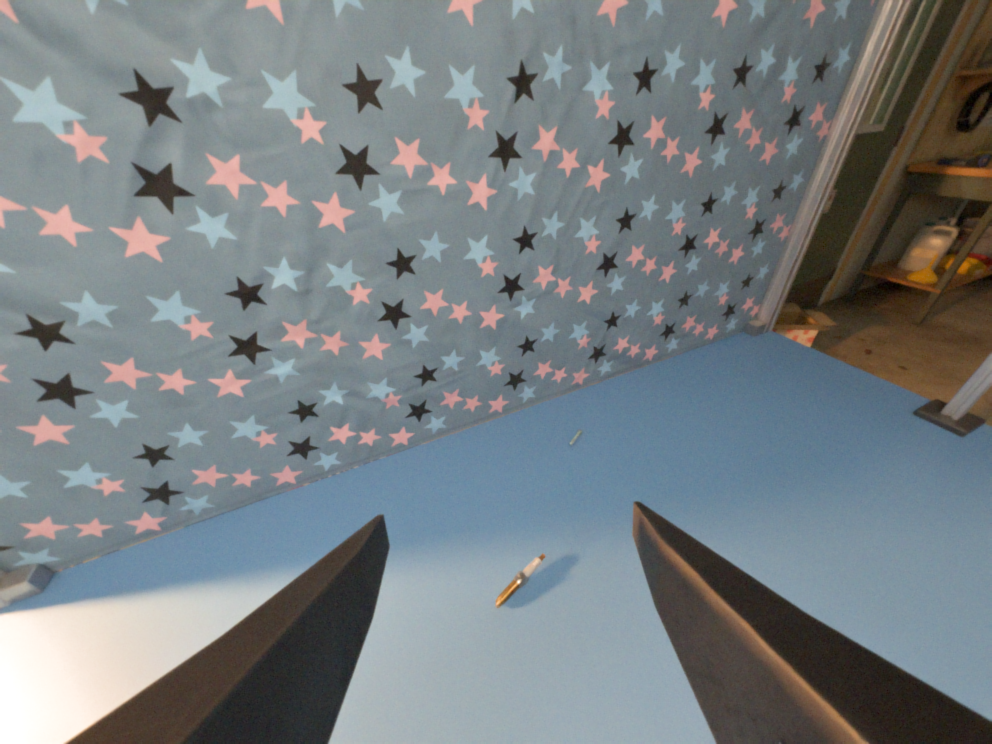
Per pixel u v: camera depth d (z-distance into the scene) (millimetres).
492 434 617
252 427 473
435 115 381
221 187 341
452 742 315
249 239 370
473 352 557
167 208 333
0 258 307
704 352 778
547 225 499
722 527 459
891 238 2568
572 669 351
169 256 351
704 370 727
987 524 442
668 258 623
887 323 2387
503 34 370
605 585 411
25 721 344
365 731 324
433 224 436
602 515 482
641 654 358
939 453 530
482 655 365
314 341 449
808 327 1907
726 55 479
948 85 1967
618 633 373
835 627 366
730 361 746
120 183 313
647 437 590
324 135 352
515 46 379
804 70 541
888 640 355
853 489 491
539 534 466
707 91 494
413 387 544
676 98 481
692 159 540
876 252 2439
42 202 300
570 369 665
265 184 353
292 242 387
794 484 503
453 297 496
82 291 338
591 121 451
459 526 481
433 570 437
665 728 314
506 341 572
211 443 462
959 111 2106
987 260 2424
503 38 371
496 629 383
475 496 518
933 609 374
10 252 307
